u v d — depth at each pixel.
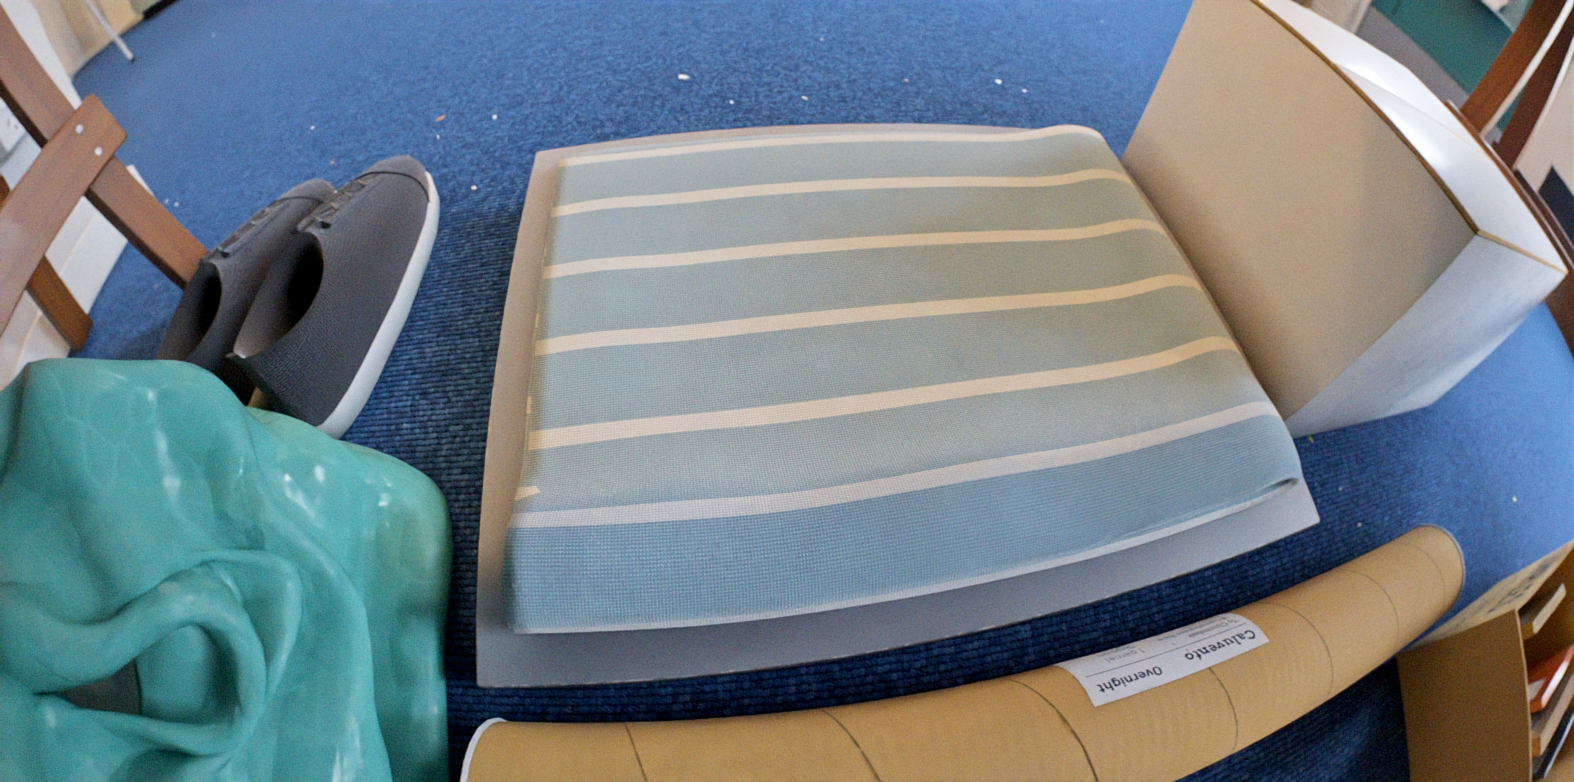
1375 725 0.248
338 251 0.331
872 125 0.467
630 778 0.202
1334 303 0.274
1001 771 0.201
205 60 0.839
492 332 0.403
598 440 0.294
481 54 0.639
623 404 0.307
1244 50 0.298
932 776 0.201
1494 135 0.727
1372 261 0.236
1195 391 0.310
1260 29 0.275
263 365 0.278
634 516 0.252
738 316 0.342
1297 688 0.210
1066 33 0.725
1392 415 0.391
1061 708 0.218
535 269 0.374
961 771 0.202
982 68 0.628
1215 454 0.272
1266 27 0.269
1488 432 0.385
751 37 0.642
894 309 0.348
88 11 1.454
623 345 0.326
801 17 0.679
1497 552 0.304
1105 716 0.211
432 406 0.371
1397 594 0.226
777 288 0.354
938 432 0.299
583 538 0.241
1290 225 0.302
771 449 0.297
